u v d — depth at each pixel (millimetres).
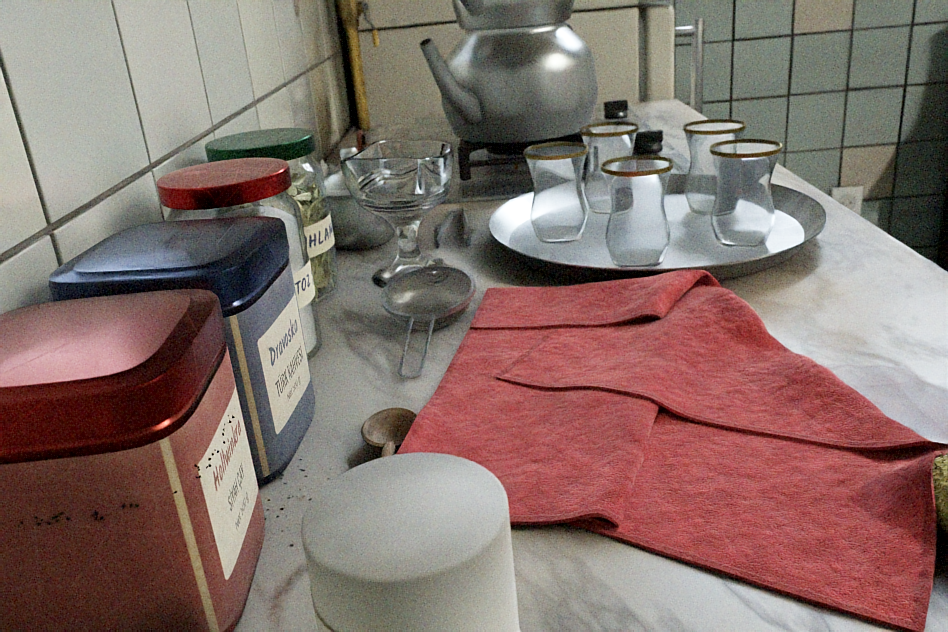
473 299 657
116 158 539
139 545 302
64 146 474
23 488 290
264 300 423
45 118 456
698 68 1501
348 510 252
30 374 293
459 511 247
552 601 339
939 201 2259
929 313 562
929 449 398
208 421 324
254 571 369
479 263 736
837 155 2209
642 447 423
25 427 280
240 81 831
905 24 2088
